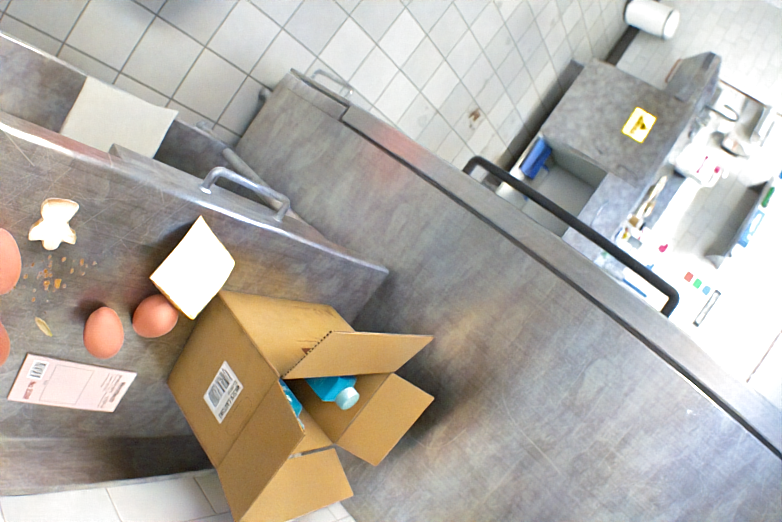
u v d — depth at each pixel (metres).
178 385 0.743
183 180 0.689
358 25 1.654
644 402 0.772
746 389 0.679
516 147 3.041
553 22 2.452
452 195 1.064
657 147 2.409
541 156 2.998
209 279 0.653
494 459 0.890
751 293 2.403
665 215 2.780
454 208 1.052
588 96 2.676
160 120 1.158
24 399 0.557
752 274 2.419
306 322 0.826
